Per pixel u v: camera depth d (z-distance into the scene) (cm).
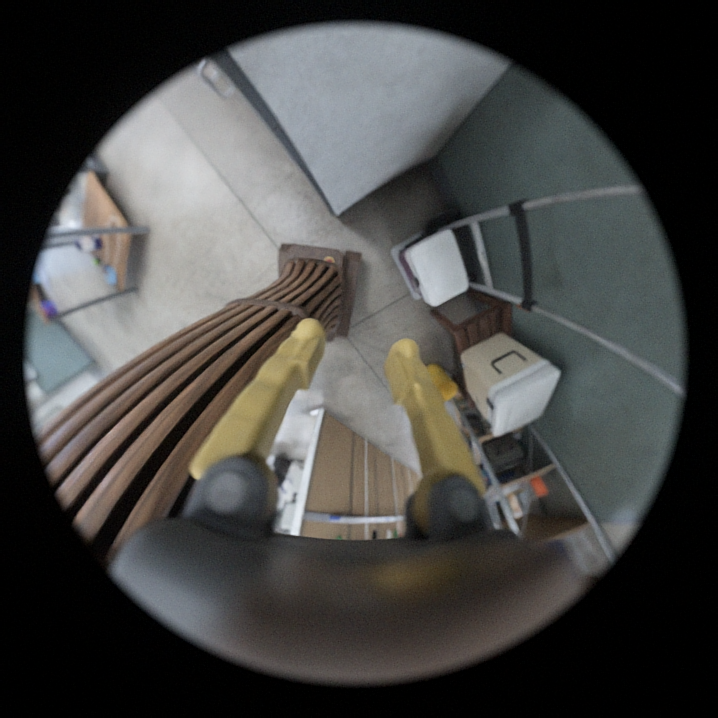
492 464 81.3
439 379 107.9
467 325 66.7
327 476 121.1
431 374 116.4
